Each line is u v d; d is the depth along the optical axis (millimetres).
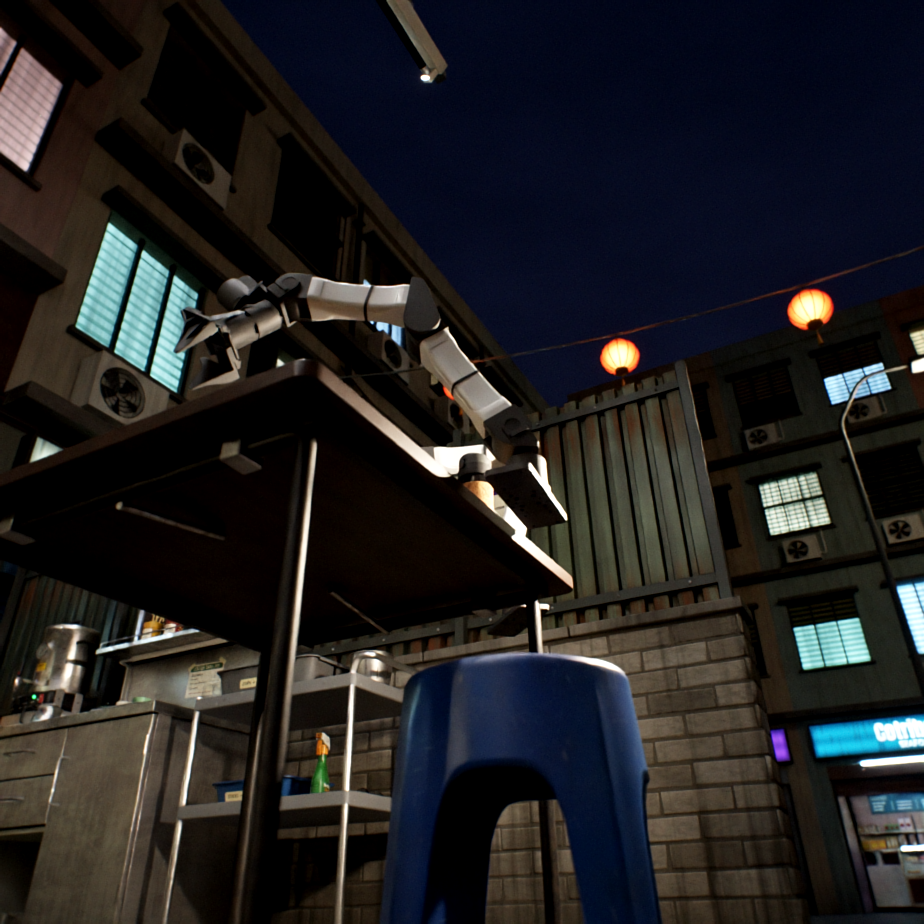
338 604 1483
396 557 1290
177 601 1454
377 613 1531
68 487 1061
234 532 1195
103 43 7630
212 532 1163
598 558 3034
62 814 2735
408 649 3272
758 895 2175
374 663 2671
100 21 7442
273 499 1102
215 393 908
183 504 1111
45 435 5953
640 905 728
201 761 2873
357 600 1465
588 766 781
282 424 933
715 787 2353
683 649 2586
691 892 2255
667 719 2508
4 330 5921
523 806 2607
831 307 5769
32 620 4635
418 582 1390
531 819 2576
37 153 6727
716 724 2430
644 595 2835
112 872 2508
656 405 3200
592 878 719
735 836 2268
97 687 4086
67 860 2625
